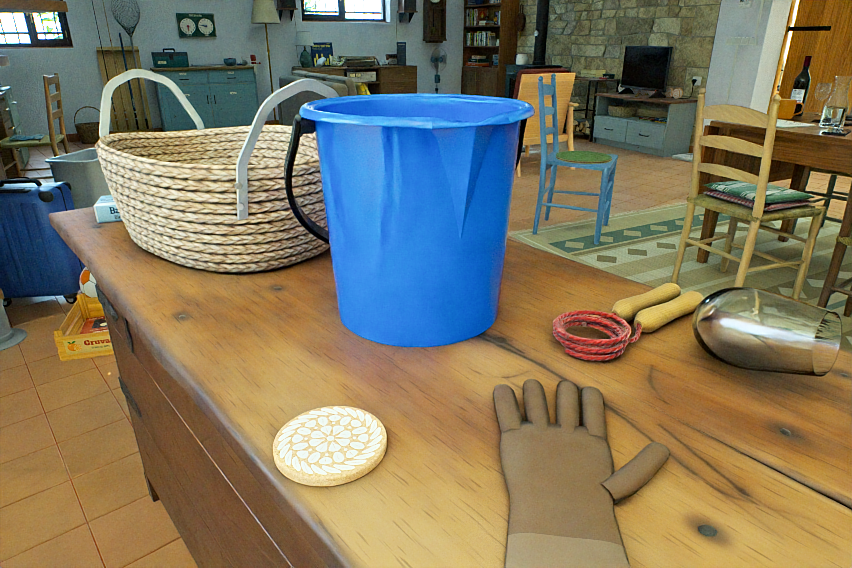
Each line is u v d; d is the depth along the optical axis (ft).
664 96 19.459
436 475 1.554
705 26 18.301
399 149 1.860
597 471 1.509
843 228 6.839
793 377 1.996
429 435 1.712
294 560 2.108
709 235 9.810
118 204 3.148
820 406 1.837
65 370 6.793
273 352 2.165
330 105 2.333
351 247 2.112
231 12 23.347
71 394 6.331
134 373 3.808
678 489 1.502
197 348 2.188
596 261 10.121
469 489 1.505
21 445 5.526
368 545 1.336
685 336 2.281
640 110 21.108
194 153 3.802
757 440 1.683
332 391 1.927
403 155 1.867
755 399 1.875
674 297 2.511
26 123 21.341
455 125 1.780
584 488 1.452
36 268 8.146
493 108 2.406
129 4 21.396
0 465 5.264
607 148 20.749
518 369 2.050
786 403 1.853
